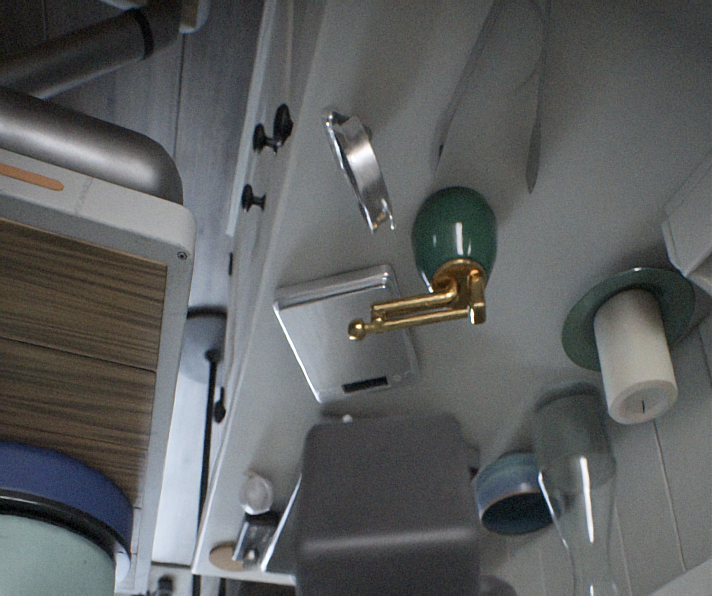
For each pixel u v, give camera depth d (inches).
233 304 51.31
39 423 19.14
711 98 21.06
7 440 19.72
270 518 39.47
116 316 15.96
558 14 18.81
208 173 59.22
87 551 20.76
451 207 22.62
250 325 28.20
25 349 16.69
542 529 38.15
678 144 22.30
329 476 4.67
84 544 20.70
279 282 26.19
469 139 21.73
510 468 35.05
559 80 20.33
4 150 13.56
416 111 20.87
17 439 19.71
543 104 20.91
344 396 31.23
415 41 19.18
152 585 128.97
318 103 20.49
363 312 26.47
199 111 54.64
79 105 53.70
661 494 30.34
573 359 29.68
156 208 14.53
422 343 29.48
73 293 15.31
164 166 15.20
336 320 26.75
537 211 24.16
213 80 52.69
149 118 54.89
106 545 21.90
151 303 15.68
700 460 28.37
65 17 48.47
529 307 28.05
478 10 18.61
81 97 53.20
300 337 27.42
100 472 21.36
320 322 26.79
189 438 91.48
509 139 21.81
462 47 19.39
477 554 4.26
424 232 23.00
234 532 42.91
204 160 58.19
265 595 137.58
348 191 23.05
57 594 19.89
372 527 4.23
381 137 21.51
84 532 21.10
